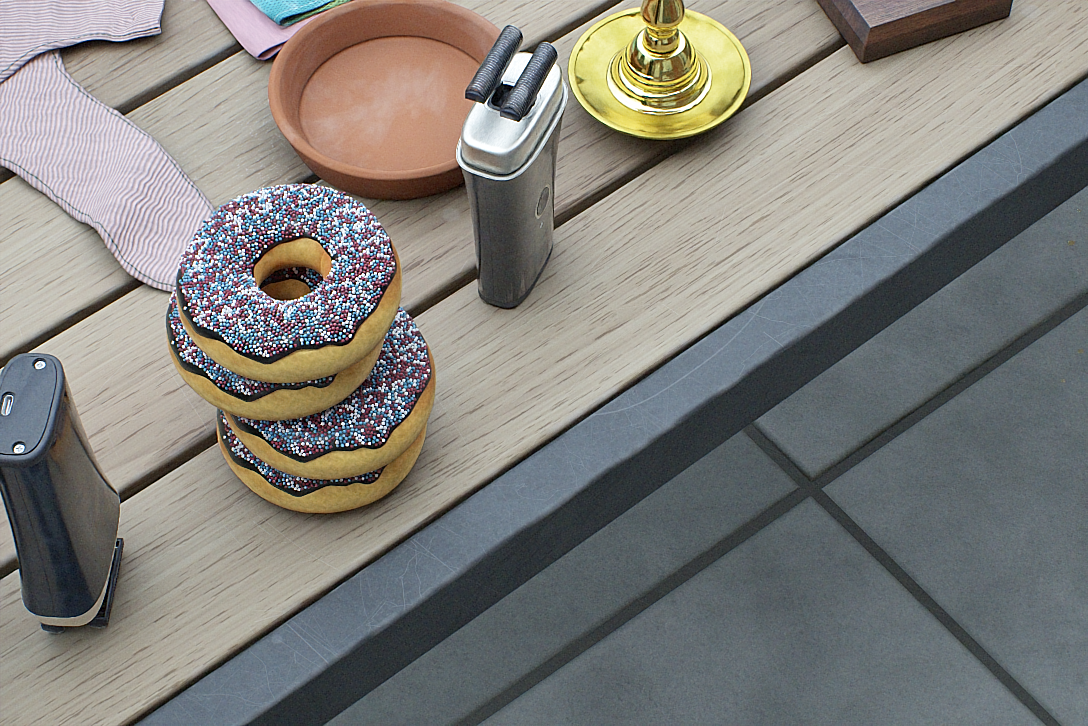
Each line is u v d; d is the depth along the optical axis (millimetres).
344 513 907
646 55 1013
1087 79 1052
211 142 1032
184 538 900
